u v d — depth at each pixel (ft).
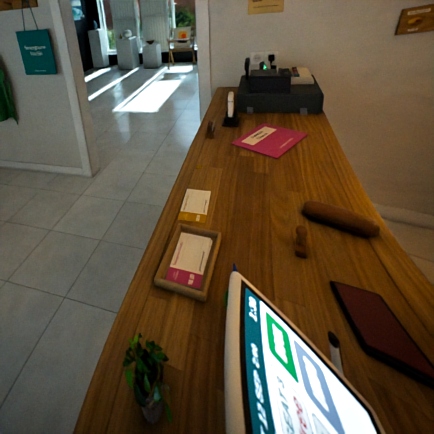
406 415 1.862
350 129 6.585
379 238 2.689
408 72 5.951
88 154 9.469
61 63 8.673
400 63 5.936
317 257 2.527
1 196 9.364
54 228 7.706
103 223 7.657
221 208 3.181
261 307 1.496
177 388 1.853
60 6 8.056
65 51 8.415
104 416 1.815
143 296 2.349
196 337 2.051
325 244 2.639
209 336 2.050
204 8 6.727
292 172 3.652
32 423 4.516
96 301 5.703
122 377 1.920
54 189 9.370
